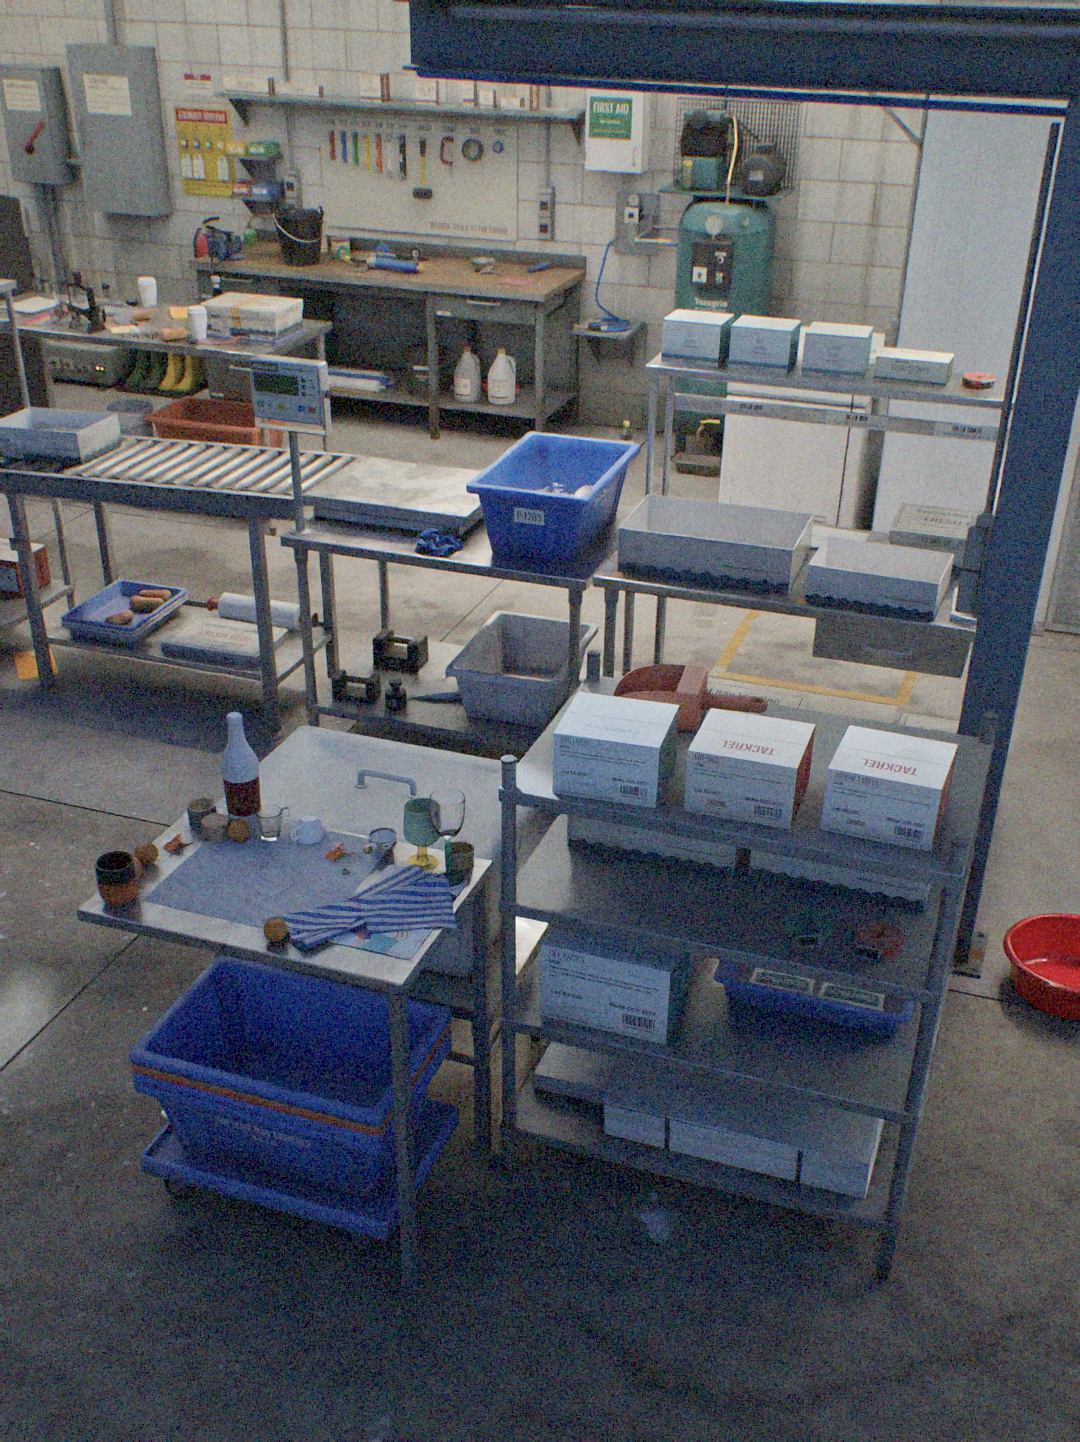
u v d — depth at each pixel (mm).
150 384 9678
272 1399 3196
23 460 5634
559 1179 3758
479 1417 3165
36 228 9874
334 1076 3709
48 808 5260
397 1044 3096
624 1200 3700
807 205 8236
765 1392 3228
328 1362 3279
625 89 3823
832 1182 3471
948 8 3378
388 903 3220
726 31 3598
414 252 8953
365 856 3399
